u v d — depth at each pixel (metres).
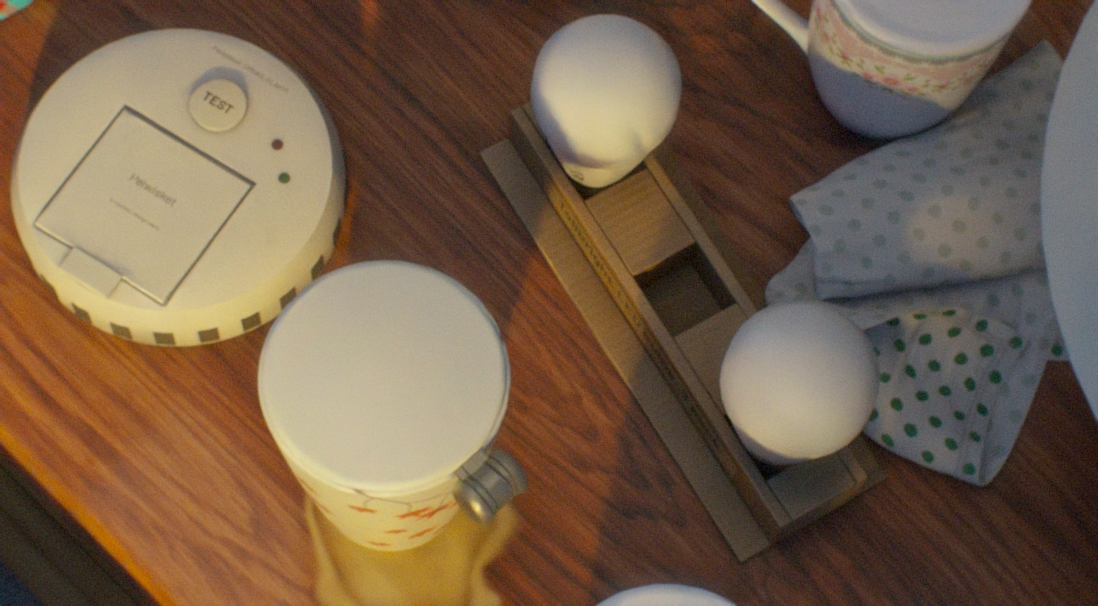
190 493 0.930
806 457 0.859
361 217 0.977
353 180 0.983
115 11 1.006
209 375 0.948
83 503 0.927
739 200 0.989
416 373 0.805
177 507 0.928
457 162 0.988
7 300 0.956
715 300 0.966
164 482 0.931
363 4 1.013
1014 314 0.972
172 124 0.951
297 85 0.962
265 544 0.924
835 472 0.917
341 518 0.857
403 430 0.798
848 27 0.907
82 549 1.735
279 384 0.803
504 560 0.927
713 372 0.929
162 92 0.956
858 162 0.974
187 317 0.928
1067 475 0.952
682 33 1.016
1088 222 0.653
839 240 0.948
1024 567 0.937
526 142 0.968
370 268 0.821
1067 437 0.958
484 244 0.975
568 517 0.935
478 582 0.922
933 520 0.942
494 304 0.966
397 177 0.984
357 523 0.854
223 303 0.927
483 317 0.816
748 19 1.020
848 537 0.938
